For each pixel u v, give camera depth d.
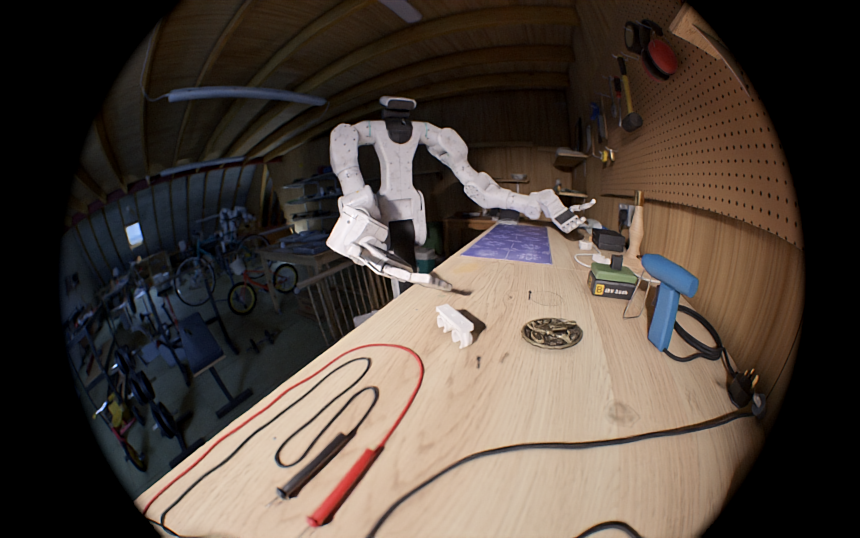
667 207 0.422
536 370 0.247
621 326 0.296
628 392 0.179
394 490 0.128
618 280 0.368
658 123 0.340
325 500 0.104
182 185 3.318
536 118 2.344
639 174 0.559
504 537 0.082
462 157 0.956
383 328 0.356
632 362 0.219
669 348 0.216
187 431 0.650
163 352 1.048
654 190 0.463
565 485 0.111
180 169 1.957
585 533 0.061
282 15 0.559
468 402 0.215
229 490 0.083
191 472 0.074
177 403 0.804
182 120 1.075
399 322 0.371
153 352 0.946
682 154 0.270
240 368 1.354
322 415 0.197
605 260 0.560
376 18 0.908
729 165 0.111
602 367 0.227
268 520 0.074
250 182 5.663
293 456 0.144
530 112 2.344
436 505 0.115
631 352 0.236
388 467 0.148
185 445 0.544
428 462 0.154
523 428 0.176
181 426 0.654
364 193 0.747
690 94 0.143
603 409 0.171
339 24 0.886
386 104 0.727
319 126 3.157
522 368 0.254
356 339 0.329
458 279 0.530
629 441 0.122
